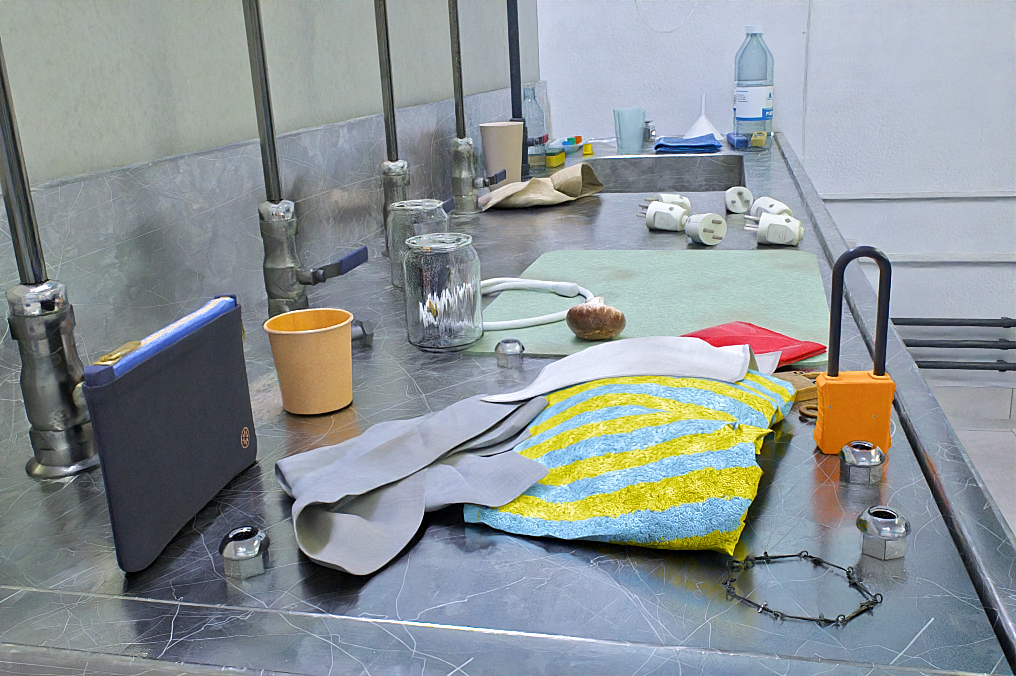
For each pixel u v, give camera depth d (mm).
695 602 411
